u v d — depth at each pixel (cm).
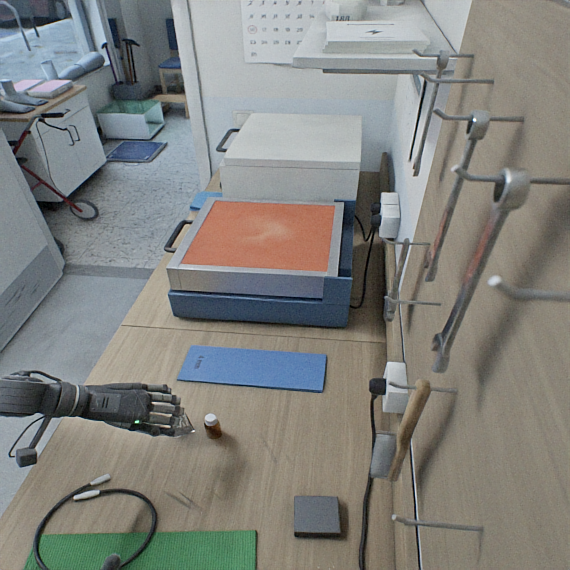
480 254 34.3
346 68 76.6
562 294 20.6
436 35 89.2
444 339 41.8
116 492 87.0
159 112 481.6
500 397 38.5
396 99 177.1
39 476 89.7
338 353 114.5
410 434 57.8
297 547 78.8
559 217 31.2
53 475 89.8
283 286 112.6
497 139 45.8
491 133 47.9
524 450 33.1
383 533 80.5
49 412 72.6
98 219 337.1
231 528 81.5
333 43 76.7
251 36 174.4
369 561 77.0
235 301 117.0
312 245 119.9
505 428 36.8
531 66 38.8
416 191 106.6
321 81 184.2
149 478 89.1
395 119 173.3
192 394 105.0
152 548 78.6
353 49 77.4
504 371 38.2
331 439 95.3
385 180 170.3
